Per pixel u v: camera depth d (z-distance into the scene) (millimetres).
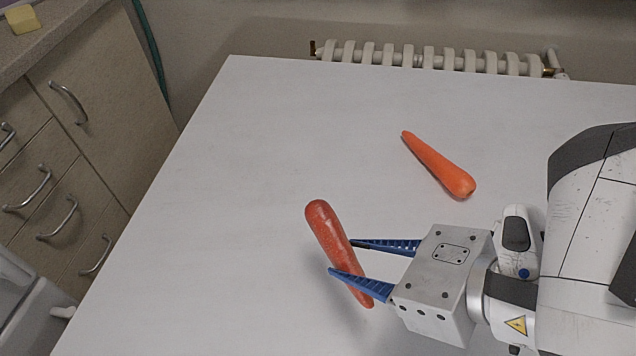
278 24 1314
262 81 953
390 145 796
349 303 586
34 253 982
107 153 1200
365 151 788
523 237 337
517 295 320
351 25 1268
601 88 892
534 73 1091
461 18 1183
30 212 957
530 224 337
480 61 1144
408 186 726
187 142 824
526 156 764
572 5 1094
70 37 1011
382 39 1286
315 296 595
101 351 552
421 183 730
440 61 1159
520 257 334
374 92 910
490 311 338
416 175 743
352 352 540
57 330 779
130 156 1311
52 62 967
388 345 544
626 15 1087
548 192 278
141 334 566
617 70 1215
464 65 1129
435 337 390
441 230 434
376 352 539
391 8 1200
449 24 1204
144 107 1354
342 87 926
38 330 734
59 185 1034
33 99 928
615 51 1171
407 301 376
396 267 621
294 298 594
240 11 1302
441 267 391
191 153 802
